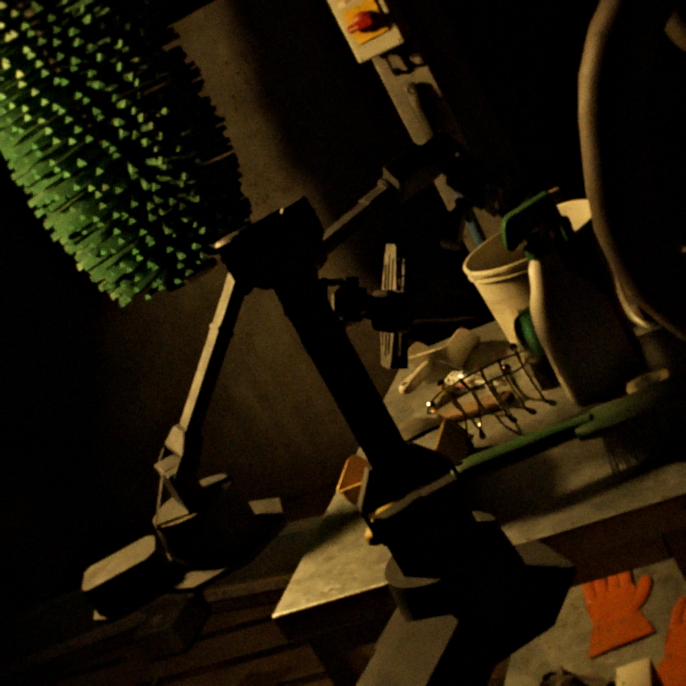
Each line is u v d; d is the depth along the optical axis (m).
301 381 3.936
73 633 3.742
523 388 1.731
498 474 1.524
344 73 3.491
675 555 1.316
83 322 4.065
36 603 4.006
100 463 4.285
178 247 2.734
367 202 1.767
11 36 2.476
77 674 3.710
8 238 4.011
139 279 2.658
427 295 3.701
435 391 1.892
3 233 4.008
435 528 1.193
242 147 3.665
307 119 3.576
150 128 2.551
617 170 1.053
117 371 4.108
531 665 1.961
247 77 3.572
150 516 4.322
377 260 3.698
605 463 1.411
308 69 3.514
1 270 4.069
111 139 2.655
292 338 3.882
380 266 3.703
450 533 1.215
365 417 1.192
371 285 3.736
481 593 1.183
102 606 1.700
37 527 4.098
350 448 3.990
